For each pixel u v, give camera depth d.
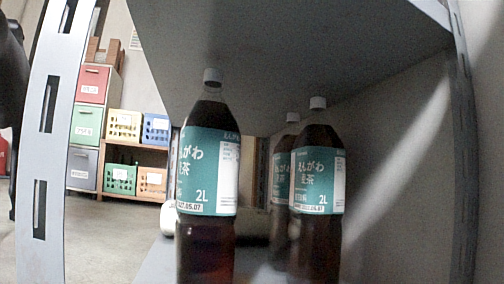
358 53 0.319
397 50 0.292
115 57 1.923
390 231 0.355
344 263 0.465
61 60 0.105
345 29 0.270
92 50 1.854
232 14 0.264
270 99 0.555
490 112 0.203
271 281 0.439
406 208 0.328
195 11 0.259
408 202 0.325
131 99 2.224
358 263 0.422
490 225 0.191
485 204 0.202
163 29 0.294
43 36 0.102
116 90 2.024
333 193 0.382
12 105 0.591
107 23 2.198
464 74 0.220
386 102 0.391
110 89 1.861
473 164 0.220
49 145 0.100
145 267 0.423
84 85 1.728
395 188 0.356
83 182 1.661
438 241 0.262
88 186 1.672
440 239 0.259
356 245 0.436
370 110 0.434
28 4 1.888
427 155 0.298
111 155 2.030
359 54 0.321
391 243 0.348
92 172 1.694
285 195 0.490
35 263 0.090
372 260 0.386
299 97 0.525
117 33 2.226
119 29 2.236
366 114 0.445
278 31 0.292
